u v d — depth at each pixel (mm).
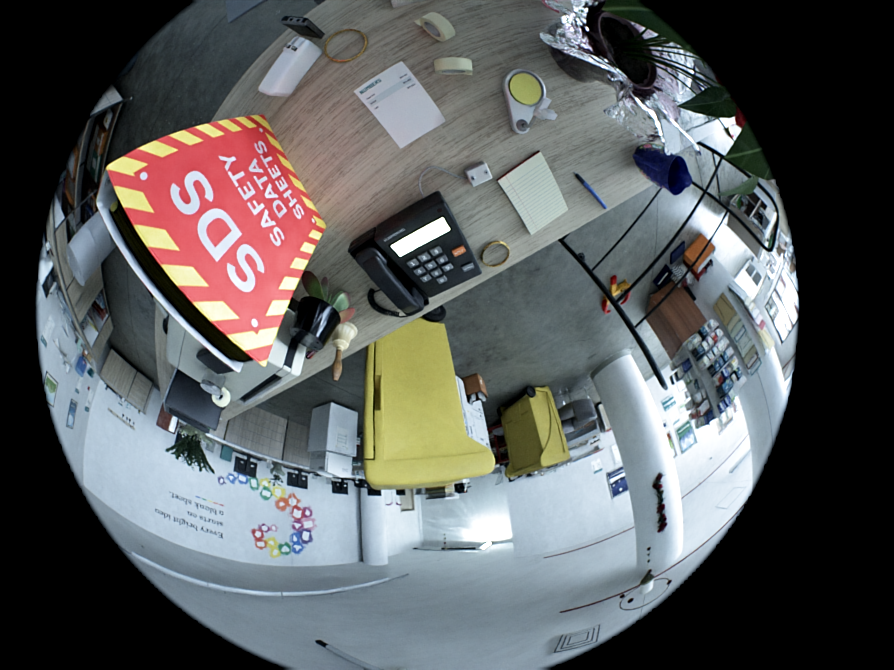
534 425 2893
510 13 131
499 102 271
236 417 2803
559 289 1895
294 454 3327
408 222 366
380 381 1335
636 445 2058
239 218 203
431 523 8113
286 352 444
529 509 4942
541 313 2110
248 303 202
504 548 5208
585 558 2180
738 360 738
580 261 1126
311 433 2976
